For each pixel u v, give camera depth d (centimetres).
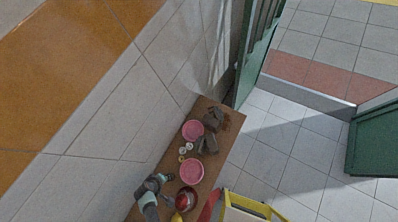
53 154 33.1
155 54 47.4
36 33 23.2
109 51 34.2
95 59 32.3
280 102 167.5
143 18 38.3
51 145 31.8
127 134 51.7
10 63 22.1
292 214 129.5
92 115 37.2
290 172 141.2
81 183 43.1
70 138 34.8
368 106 139.9
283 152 148.4
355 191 128.7
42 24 23.3
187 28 56.3
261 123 162.2
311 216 127.0
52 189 36.1
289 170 142.0
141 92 49.0
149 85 51.0
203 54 77.5
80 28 27.7
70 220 45.3
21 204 31.5
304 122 155.8
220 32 84.7
